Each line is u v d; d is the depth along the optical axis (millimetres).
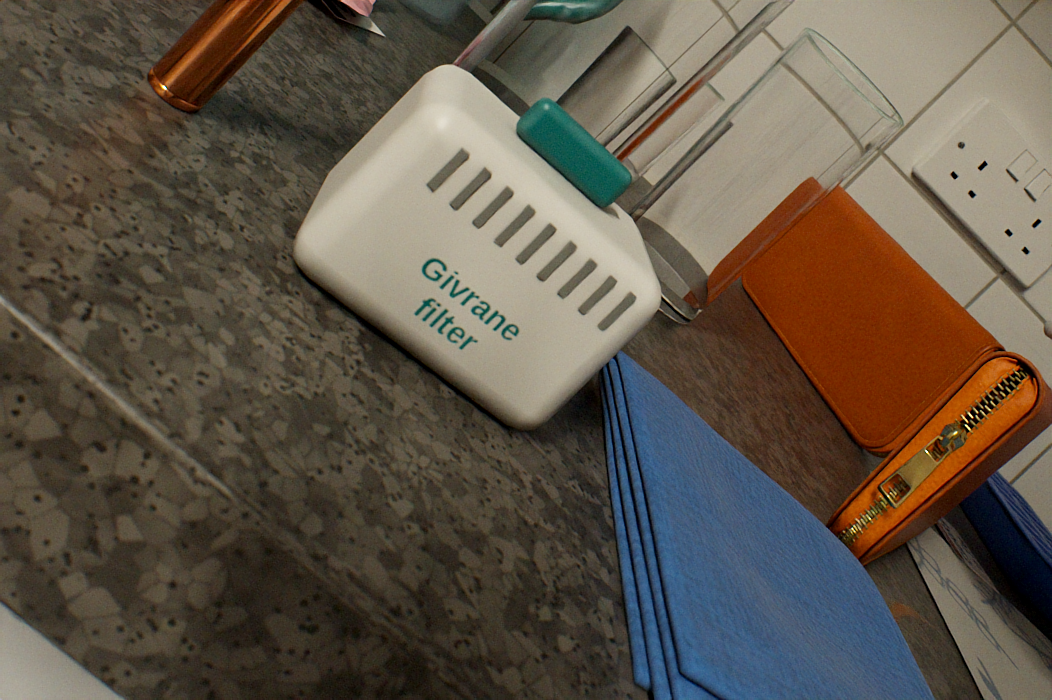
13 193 149
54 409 134
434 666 143
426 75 231
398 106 226
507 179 202
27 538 136
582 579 196
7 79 172
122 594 138
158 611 139
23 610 138
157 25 243
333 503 153
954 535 572
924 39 737
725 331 516
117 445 135
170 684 141
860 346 587
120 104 198
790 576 268
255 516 138
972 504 672
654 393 286
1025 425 334
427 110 197
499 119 221
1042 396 329
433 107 198
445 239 201
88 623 139
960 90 745
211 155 212
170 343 152
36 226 148
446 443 196
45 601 138
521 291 208
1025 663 452
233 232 194
